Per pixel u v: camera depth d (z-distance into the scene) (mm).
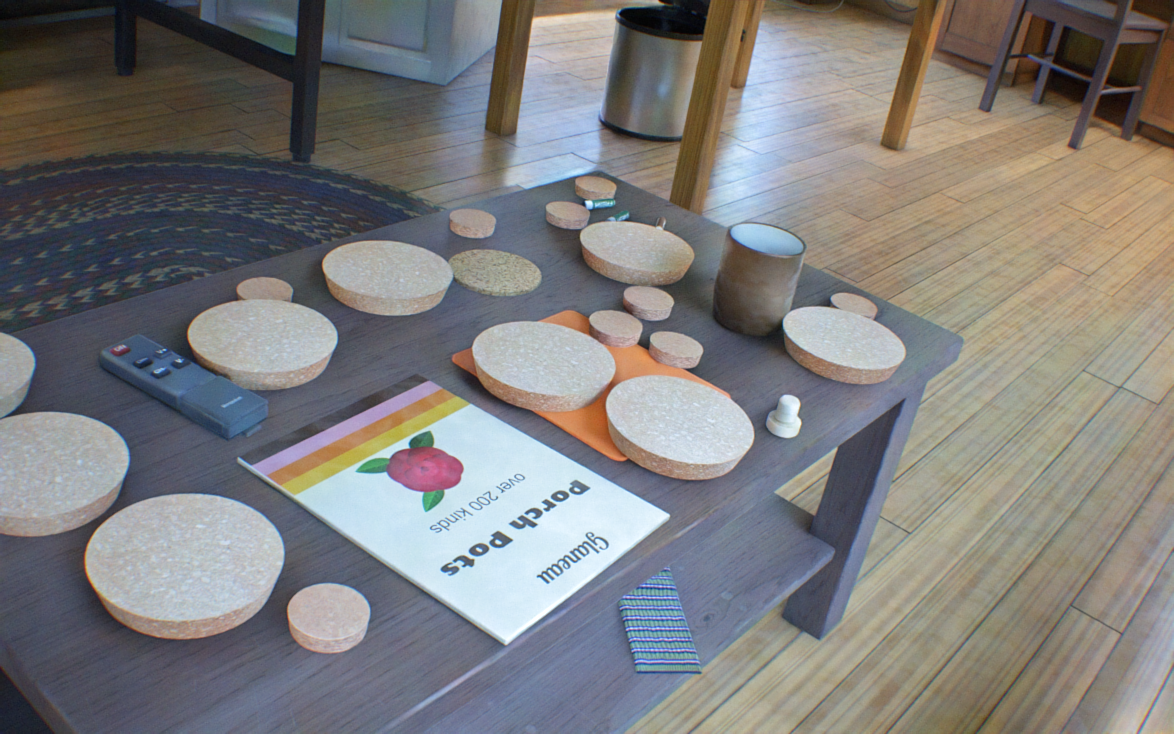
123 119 2615
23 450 799
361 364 1024
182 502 783
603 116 3123
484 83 3286
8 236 2010
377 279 1123
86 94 2725
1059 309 2551
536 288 1213
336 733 662
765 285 1165
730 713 1319
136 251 2040
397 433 932
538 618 775
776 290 1171
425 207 2423
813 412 1084
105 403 905
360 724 671
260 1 3182
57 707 636
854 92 3935
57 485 773
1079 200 3319
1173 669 1506
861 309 1273
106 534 740
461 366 1048
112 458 811
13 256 1951
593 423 999
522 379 999
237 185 2367
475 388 1021
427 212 2402
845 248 2639
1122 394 2229
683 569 1312
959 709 1380
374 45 3190
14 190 2181
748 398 1087
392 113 2932
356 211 2347
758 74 3909
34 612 696
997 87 4018
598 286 1242
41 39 3060
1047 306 2556
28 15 3181
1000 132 3836
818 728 1318
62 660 667
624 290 1244
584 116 3166
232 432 891
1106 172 3661
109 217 2144
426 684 709
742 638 1436
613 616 1224
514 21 2764
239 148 2566
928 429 1973
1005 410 2082
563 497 895
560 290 1219
